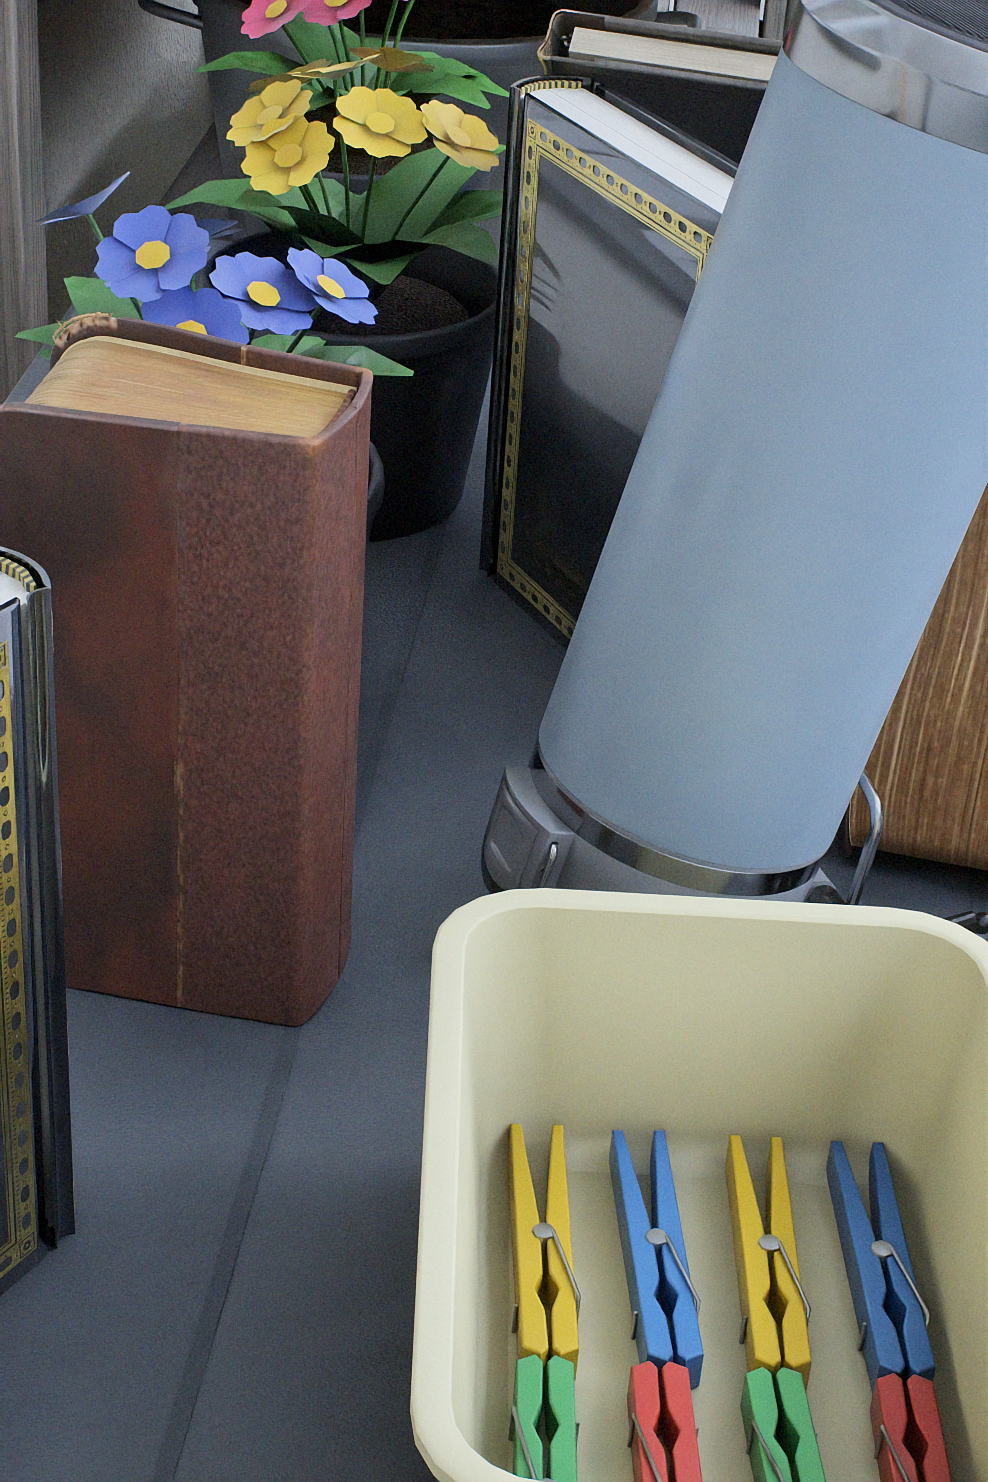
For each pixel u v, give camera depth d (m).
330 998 0.631
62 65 1.467
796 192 0.531
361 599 0.590
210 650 0.566
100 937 0.618
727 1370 0.526
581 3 1.319
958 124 0.509
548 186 0.736
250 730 0.575
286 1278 0.546
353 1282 0.546
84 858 0.606
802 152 0.529
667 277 0.688
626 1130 0.579
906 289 0.526
